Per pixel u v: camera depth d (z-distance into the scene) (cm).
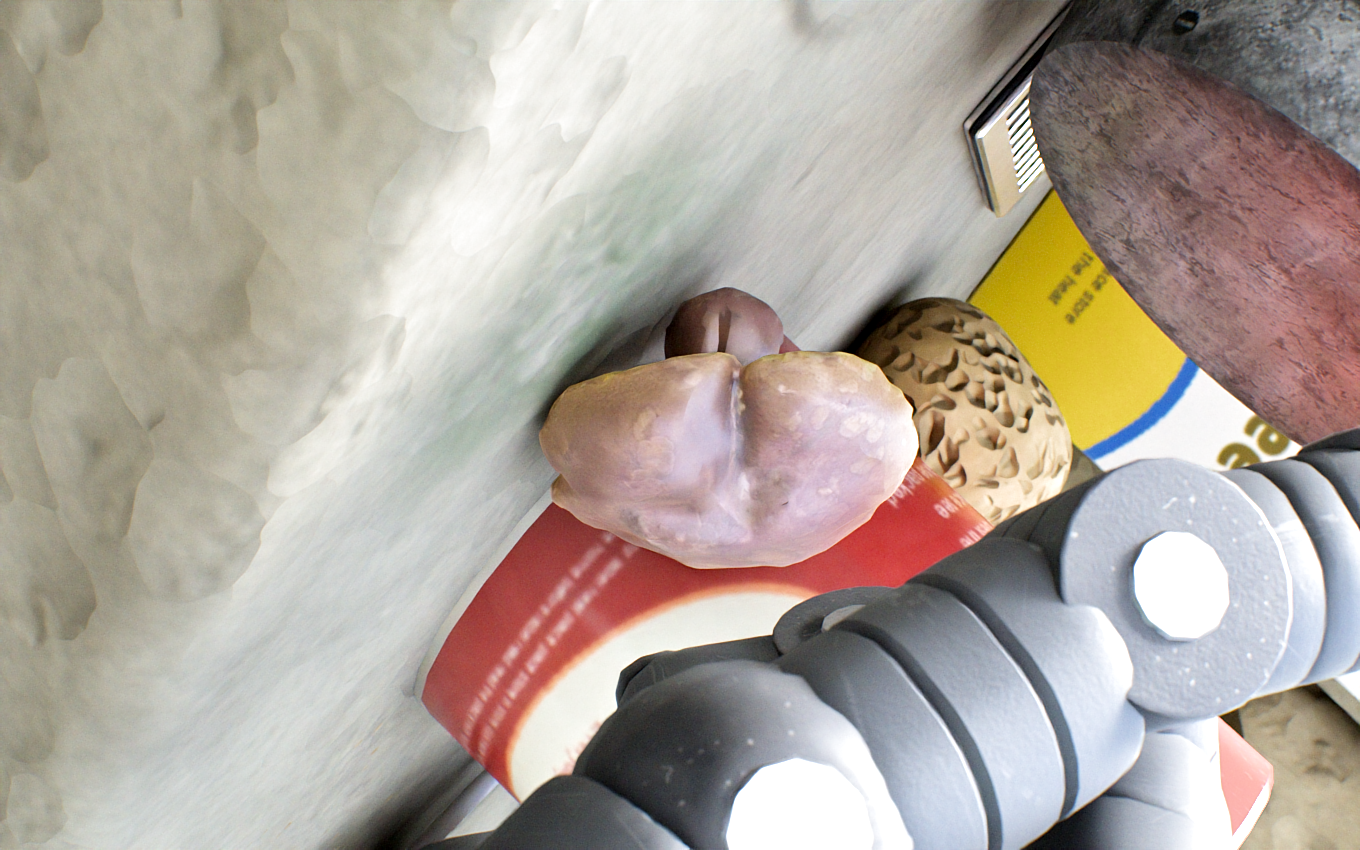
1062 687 17.9
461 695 38.6
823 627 24.0
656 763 17.0
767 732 17.0
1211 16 31.8
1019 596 18.3
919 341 48.5
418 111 22.3
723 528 33.3
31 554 28.4
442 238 24.3
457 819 50.0
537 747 37.9
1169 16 32.3
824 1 29.3
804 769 16.9
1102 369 58.6
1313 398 37.5
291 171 23.2
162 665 28.4
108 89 24.3
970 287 59.1
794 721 17.2
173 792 32.0
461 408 29.6
